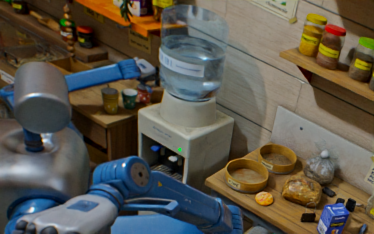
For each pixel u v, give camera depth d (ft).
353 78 4.982
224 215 3.429
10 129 3.576
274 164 5.667
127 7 5.411
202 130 5.795
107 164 2.469
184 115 5.648
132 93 6.278
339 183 6.092
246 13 5.736
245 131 6.723
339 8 5.117
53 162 3.452
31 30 7.360
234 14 5.829
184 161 6.340
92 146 6.847
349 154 5.939
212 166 6.455
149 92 5.863
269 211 5.091
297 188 5.272
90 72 5.427
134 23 5.664
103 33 7.183
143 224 3.493
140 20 5.808
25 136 3.459
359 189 6.121
